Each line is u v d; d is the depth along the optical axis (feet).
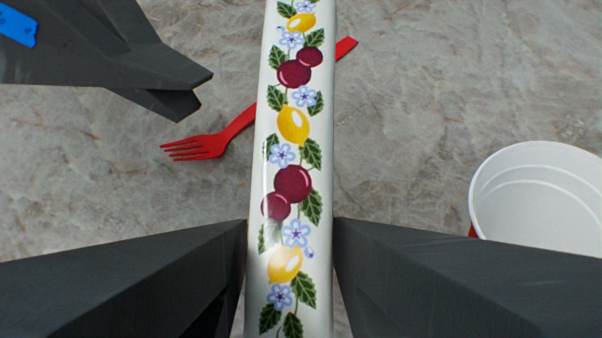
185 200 1.255
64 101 1.460
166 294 0.183
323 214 0.302
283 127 0.316
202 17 1.628
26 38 0.333
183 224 1.218
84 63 0.343
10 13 0.323
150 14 1.651
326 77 0.332
